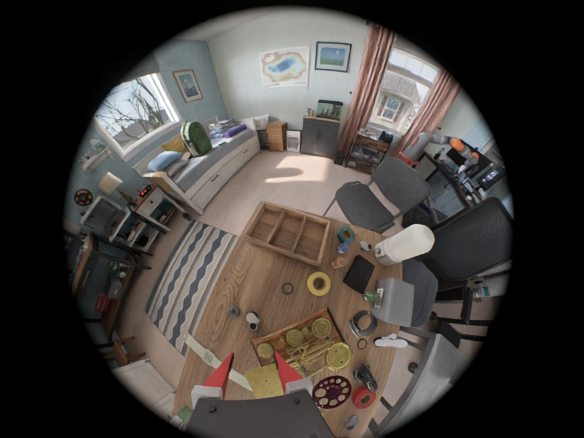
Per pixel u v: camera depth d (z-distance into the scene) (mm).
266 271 304
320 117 1347
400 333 625
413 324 375
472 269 217
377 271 287
